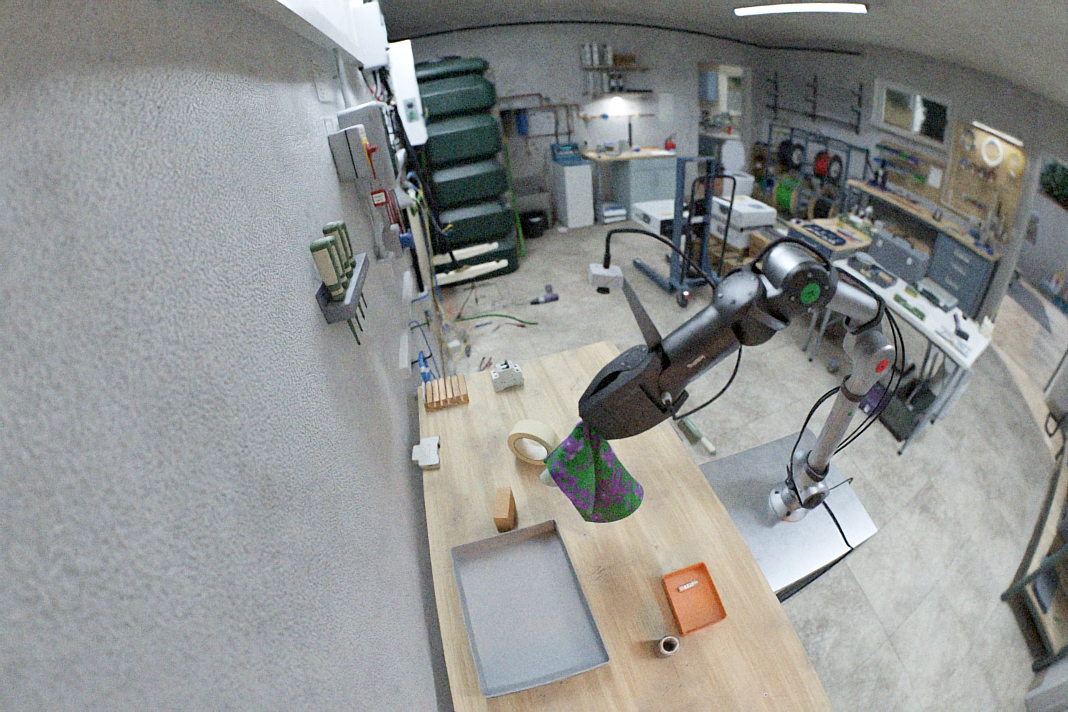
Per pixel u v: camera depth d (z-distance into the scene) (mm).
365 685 316
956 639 513
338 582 375
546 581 630
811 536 603
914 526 1033
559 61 3336
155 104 173
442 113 2415
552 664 503
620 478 536
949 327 1062
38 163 70
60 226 99
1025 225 988
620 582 610
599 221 4136
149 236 191
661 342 434
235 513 244
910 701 455
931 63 1285
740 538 625
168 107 192
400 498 755
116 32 95
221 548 210
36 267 83
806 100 3044
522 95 3444
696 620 519
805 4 1493
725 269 2835
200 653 137
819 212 3247
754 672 413
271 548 276
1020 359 1423
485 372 1130
